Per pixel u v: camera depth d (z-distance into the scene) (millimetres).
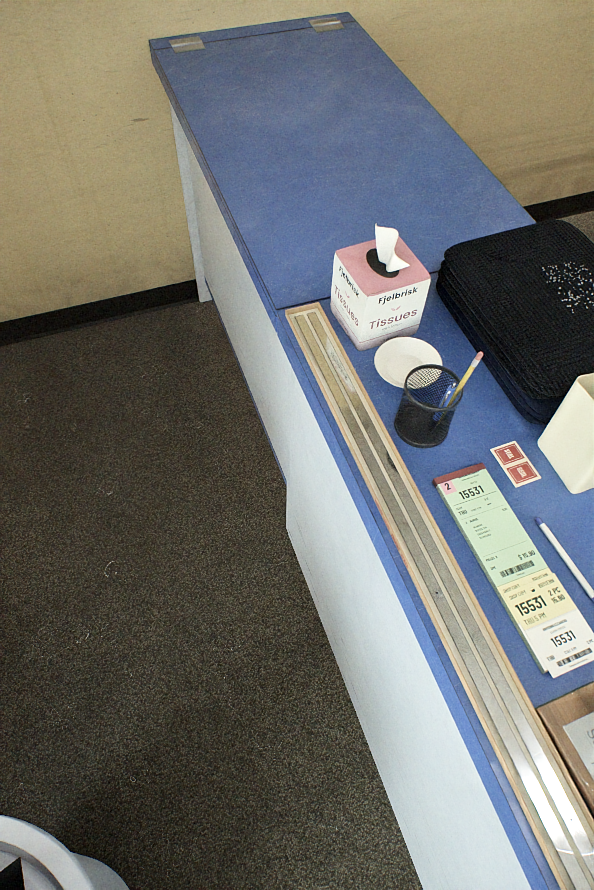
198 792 1461
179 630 1672
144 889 1356
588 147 2435
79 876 916
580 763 667
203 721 1547
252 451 1997
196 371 2180
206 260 2112
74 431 2028
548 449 893
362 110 1431
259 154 1324
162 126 1801
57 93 1637
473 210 1229
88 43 1569
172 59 1549
